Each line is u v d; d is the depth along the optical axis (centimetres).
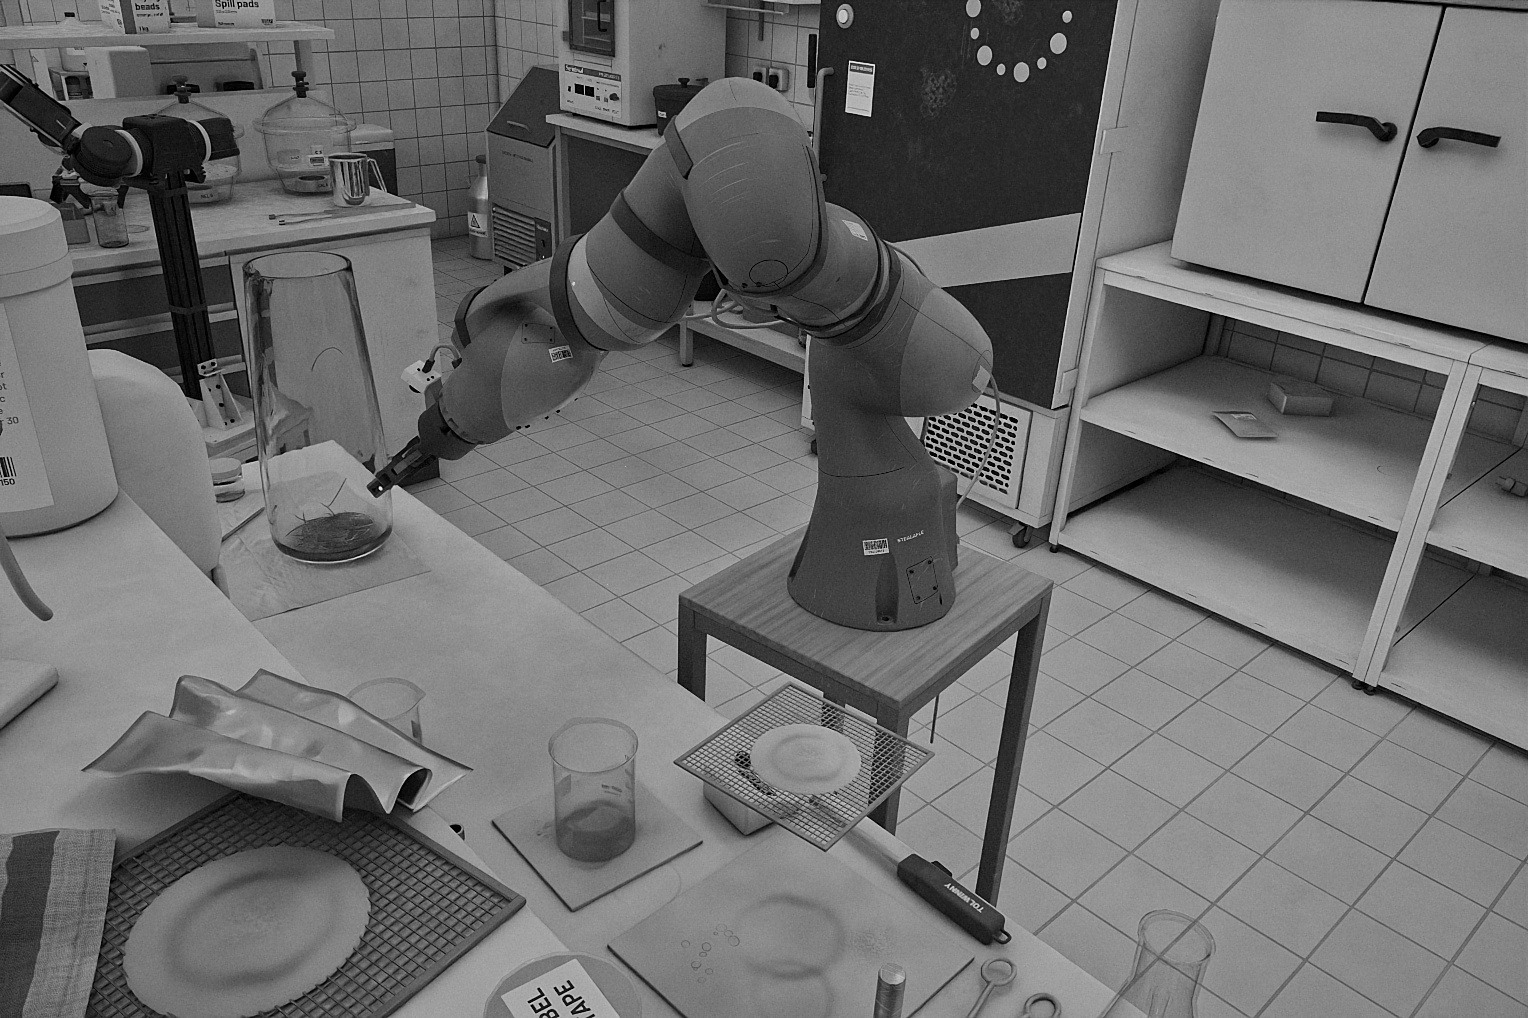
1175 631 327.4
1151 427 332.3
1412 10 260.4
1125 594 344.5
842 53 358.4
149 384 105.6
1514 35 247.9
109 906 46.9
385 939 45.9
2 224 66.5
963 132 334.3
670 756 128.4
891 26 342.3
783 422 450.8
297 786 48.6
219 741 50.5
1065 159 313.1
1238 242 303.5
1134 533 362.5
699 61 500.2
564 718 133.6
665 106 471.8
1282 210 293.1
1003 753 187.8
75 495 74.0
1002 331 343.7
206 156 284.8
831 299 127.4
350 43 600.7
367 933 46.4
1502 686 295.6
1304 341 372.2
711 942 104.8
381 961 45.2
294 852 49.8
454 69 643.3
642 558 351.7
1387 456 320.6
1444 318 272.9
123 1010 42.8
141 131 271.1
